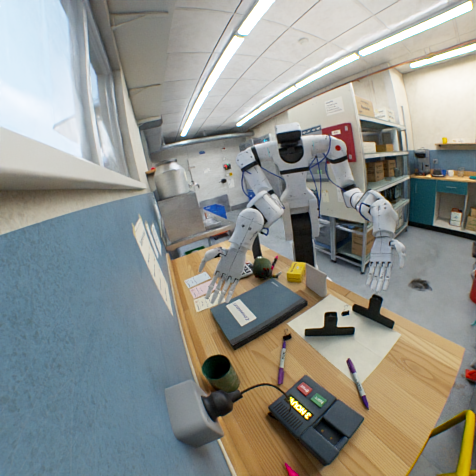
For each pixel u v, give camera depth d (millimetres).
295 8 877
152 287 410
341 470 147
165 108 2584
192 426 130
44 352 52
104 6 290
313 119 1684
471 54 925
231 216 5539
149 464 63
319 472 153
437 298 1107
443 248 1673
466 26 615
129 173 878
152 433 93
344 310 514
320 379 345
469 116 1312
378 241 509
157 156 4846
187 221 1382
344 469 147
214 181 5742
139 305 258
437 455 280
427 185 2016
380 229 496
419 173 2130
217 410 165
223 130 5341
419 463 279
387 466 127
